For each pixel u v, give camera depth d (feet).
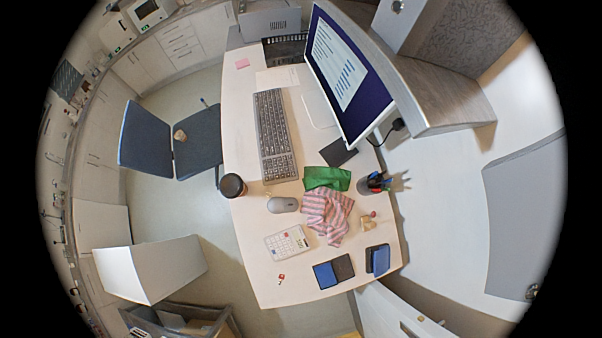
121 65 2.529
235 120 2.100
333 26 1.091
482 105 0.466
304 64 2.438
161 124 2.545
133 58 2.717
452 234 1.039
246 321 3.196
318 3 0.687
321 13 1.141
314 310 3.443
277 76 2.330
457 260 0.920
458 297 0.751
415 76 0.426
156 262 1.895
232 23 3.695
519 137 0.317
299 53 2.503
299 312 3.408
